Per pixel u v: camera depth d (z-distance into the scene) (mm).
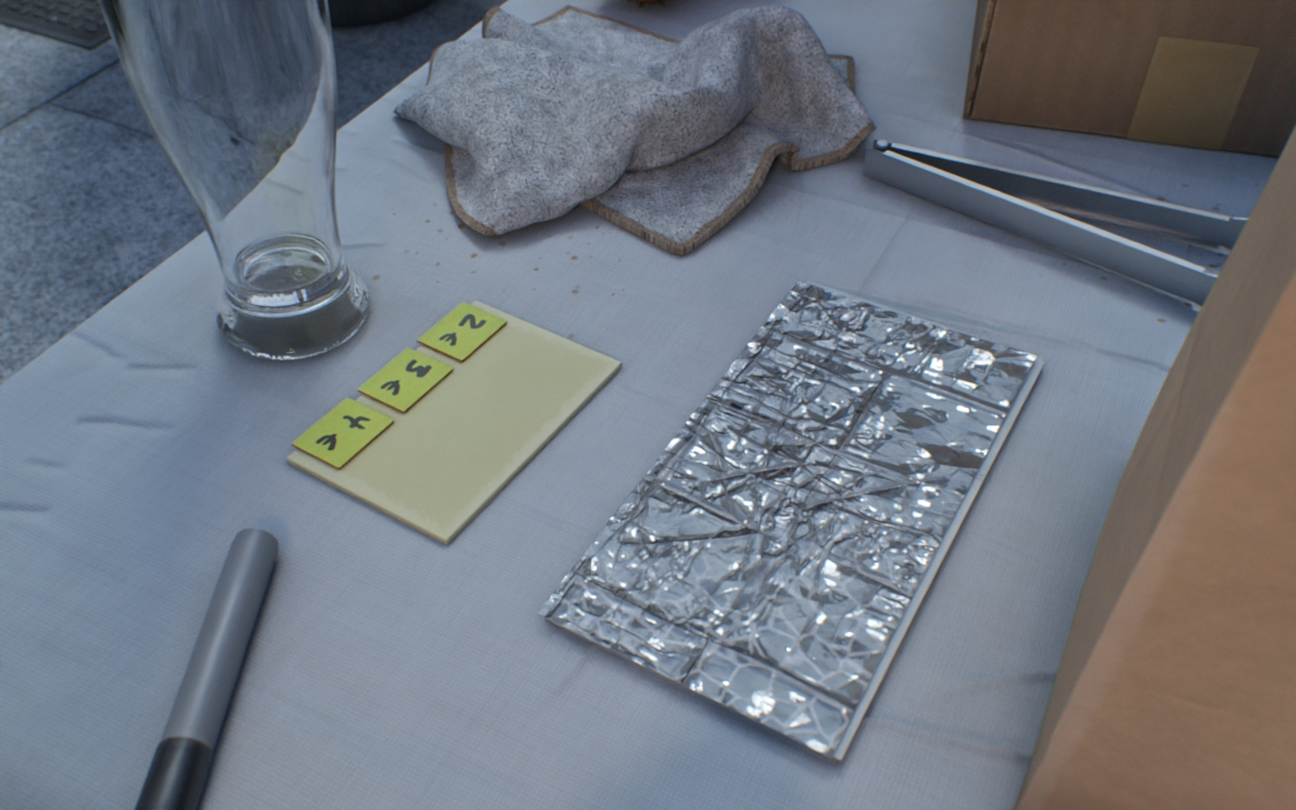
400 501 458
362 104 2183
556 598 422
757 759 383
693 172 623
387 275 565
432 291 557
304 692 400
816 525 447
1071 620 423
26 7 2458
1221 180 627
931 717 395
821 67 631
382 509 456
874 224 598
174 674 405
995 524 455
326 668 407
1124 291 559
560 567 438
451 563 440
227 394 505
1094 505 463
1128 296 556
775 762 382
